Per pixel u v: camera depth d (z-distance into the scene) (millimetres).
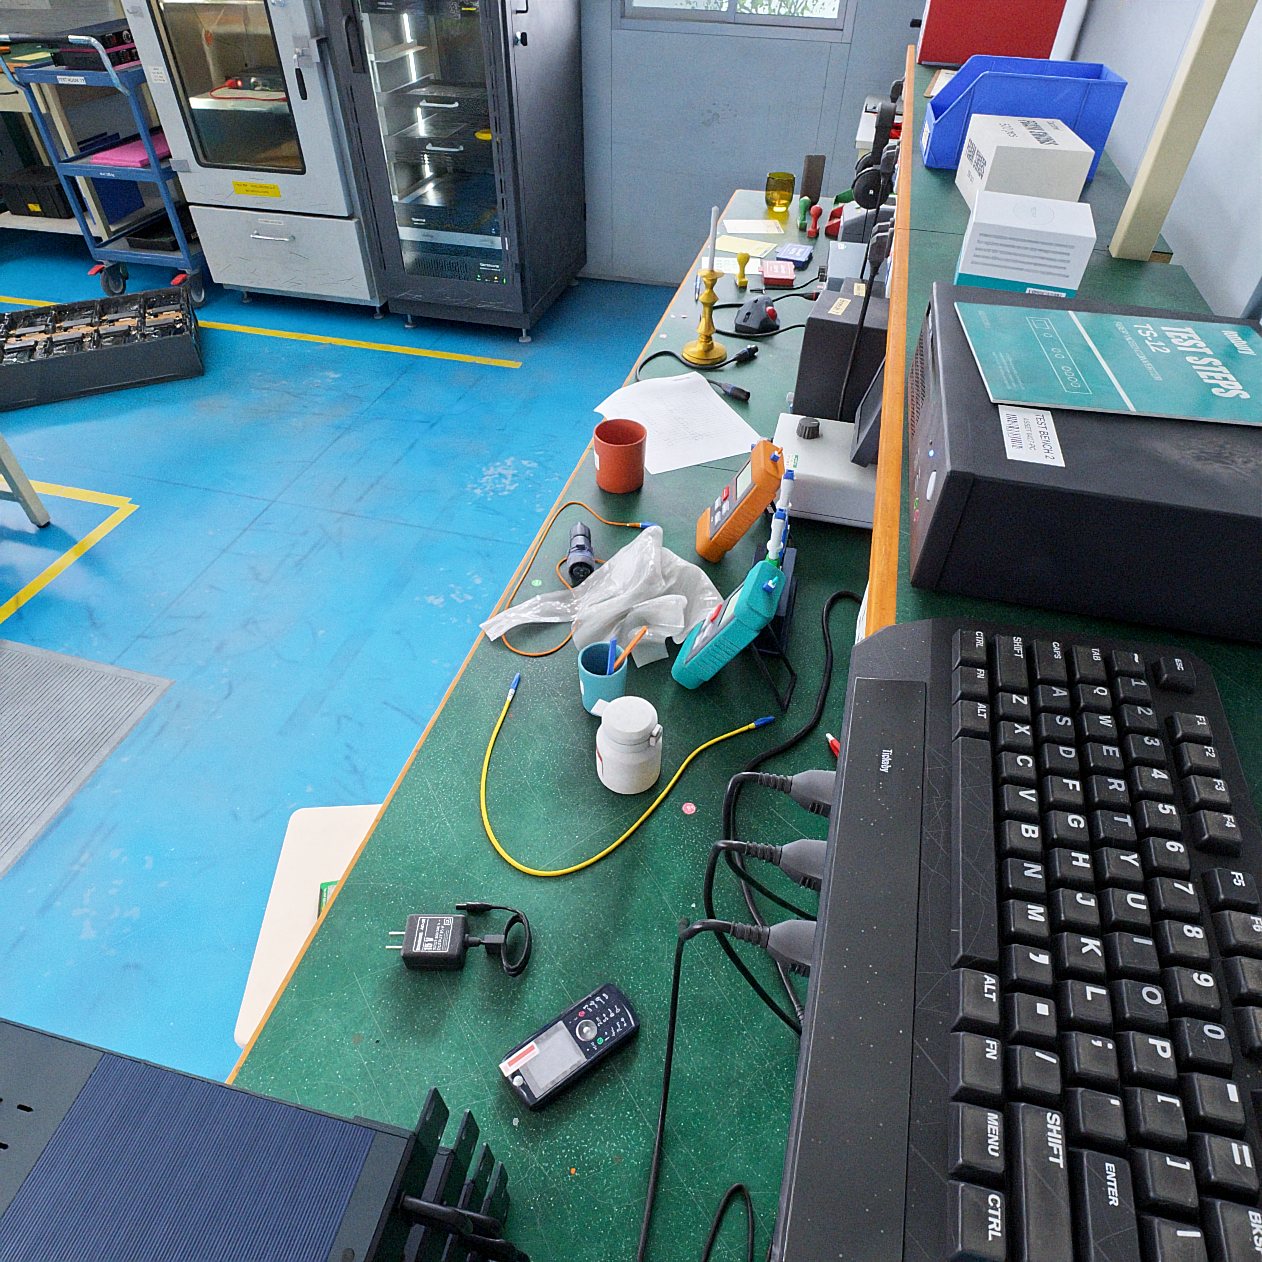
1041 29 1718
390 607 2056
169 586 2104
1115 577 443
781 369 1522
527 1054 638
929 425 513
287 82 2684
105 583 2110
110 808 1614
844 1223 249
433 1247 379
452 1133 607
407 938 686
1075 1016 281
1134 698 385
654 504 1200
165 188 3061
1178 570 430
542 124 2816
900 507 550
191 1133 341
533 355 3094
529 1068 632
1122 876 318
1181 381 498
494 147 2635
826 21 2833
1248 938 296
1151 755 360
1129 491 415
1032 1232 236
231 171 2952
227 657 1922
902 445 608
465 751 868
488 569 2169
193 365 2916
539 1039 646
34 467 2505
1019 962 296
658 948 714
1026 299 597
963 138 1142
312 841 1071
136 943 1414
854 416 1283
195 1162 333
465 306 3056
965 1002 287
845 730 400
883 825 353
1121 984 288
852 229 1866
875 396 1097
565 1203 576
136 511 2342
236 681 1867
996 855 338
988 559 455
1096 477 423
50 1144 336
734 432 1350
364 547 2231
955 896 321
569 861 775
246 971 1383
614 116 3193
